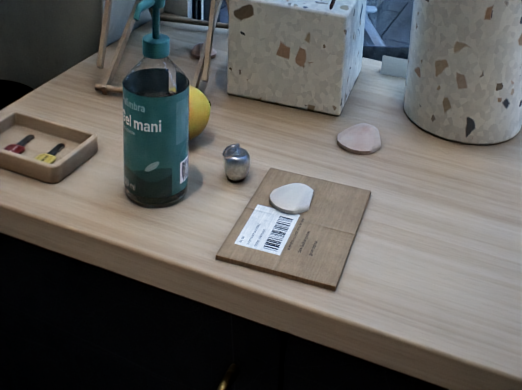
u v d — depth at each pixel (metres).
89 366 0.880
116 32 1.284
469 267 0.815
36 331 0.896
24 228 0.844
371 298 0.759
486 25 1.007
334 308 0.741
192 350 0.820
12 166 0.903
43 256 0.862
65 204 0.857
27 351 0.910
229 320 0.792
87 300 0.855
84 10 1.249
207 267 0.780
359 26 1.176
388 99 1.164
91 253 0.819
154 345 0.837
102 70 1.173
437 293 0.773
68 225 0.824
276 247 0.811
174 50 1.263
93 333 0.865
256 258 0.792
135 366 0.855
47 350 0.897
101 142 0.983
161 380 0.846
